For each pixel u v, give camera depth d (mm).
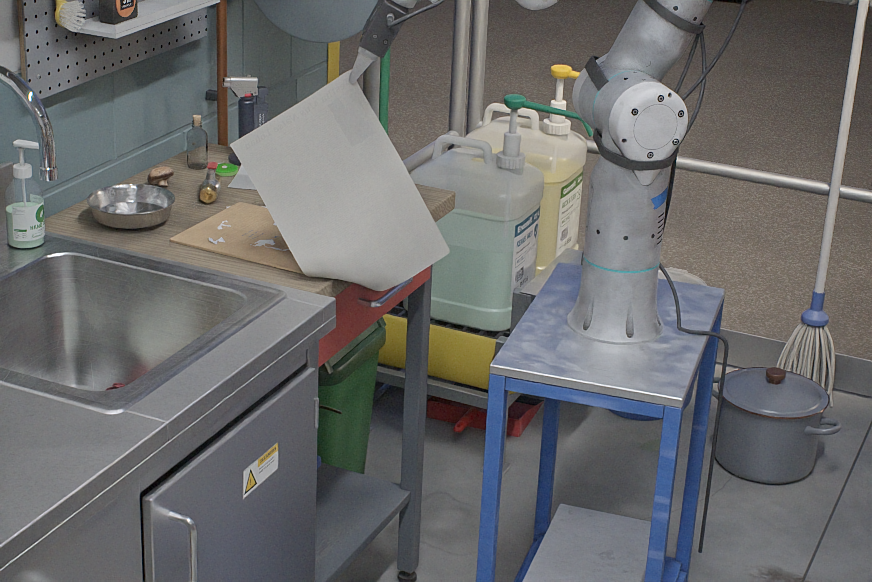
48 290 2506
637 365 2454
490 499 2525
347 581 3236
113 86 2815
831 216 3892
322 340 2570
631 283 2499
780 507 3586
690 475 2883
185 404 2052
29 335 2483
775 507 3585
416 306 2989
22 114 2594
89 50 2685
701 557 3379
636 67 2459
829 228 3905
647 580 2490
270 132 2456
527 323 2582
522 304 3489
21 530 1760
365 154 2459
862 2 3680
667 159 2417
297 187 2470
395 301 2817
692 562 3359
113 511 1944
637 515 3526
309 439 2432
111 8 2621
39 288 2487
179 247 2603
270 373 2240
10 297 2425
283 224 2478
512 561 3332
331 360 3292
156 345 2491
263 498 2326
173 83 2991
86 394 2061
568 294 2700
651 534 2457
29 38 2532
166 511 2069
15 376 2099
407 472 3135
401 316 3700
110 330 2522
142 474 1973
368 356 3407
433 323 3672
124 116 2865
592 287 2525
